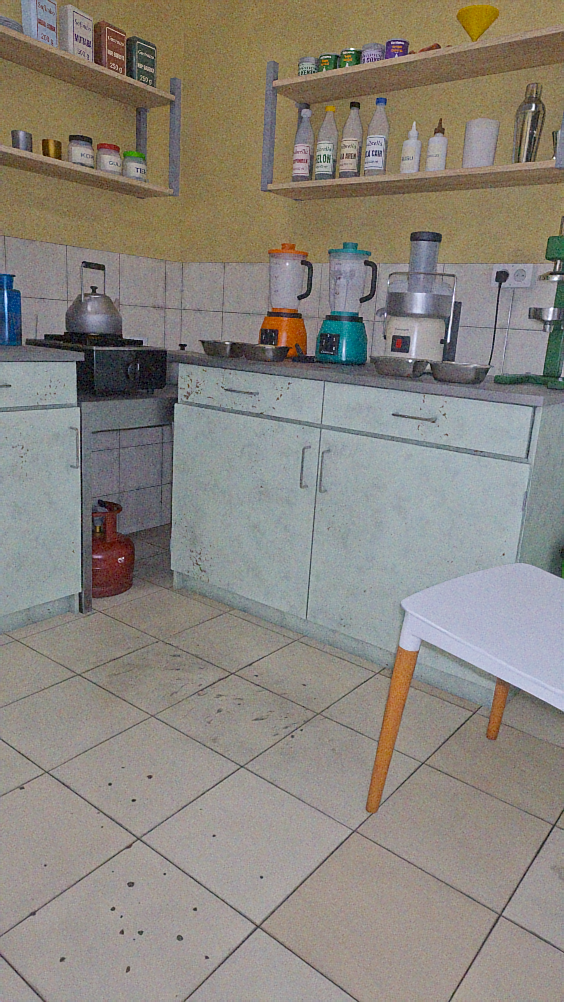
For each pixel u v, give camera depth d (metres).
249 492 2.244
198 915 1.191
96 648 2.088
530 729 1.815
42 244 2.567
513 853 1.381
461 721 1.829
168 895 1.227
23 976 1.070
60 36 2.368
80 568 2.265
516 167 1.958
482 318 2.303
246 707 1.824
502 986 1.104
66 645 2.095
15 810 1.408
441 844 1.390
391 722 1.392
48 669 1.952
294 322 2.494
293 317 2.494
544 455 1.743
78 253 2.691
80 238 2.685
